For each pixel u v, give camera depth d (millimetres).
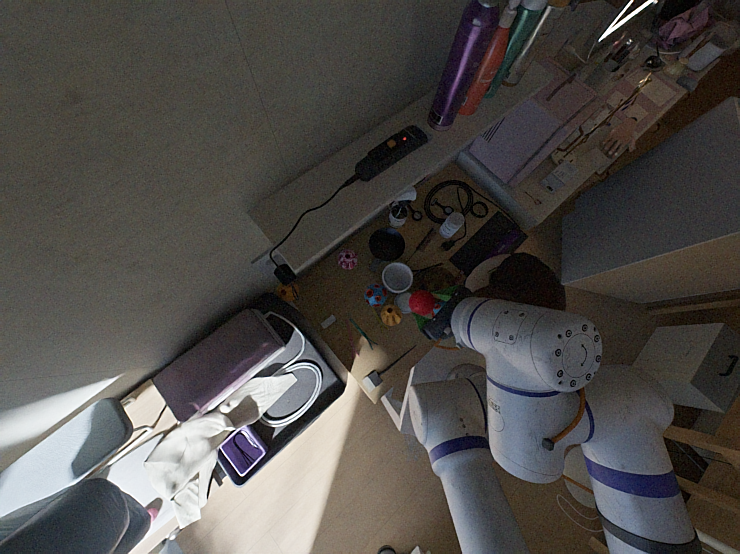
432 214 949
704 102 2302
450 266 903
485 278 560
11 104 190
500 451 379
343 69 361
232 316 756
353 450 1395
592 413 350
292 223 433
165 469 607
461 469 582
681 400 1407
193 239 415
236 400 674
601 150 1090
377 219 935
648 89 1203
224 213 417
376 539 1296
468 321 424
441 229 911
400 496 1352
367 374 789
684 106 2272
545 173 990
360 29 332
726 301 1350
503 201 995
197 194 356
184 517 590
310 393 713
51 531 282
